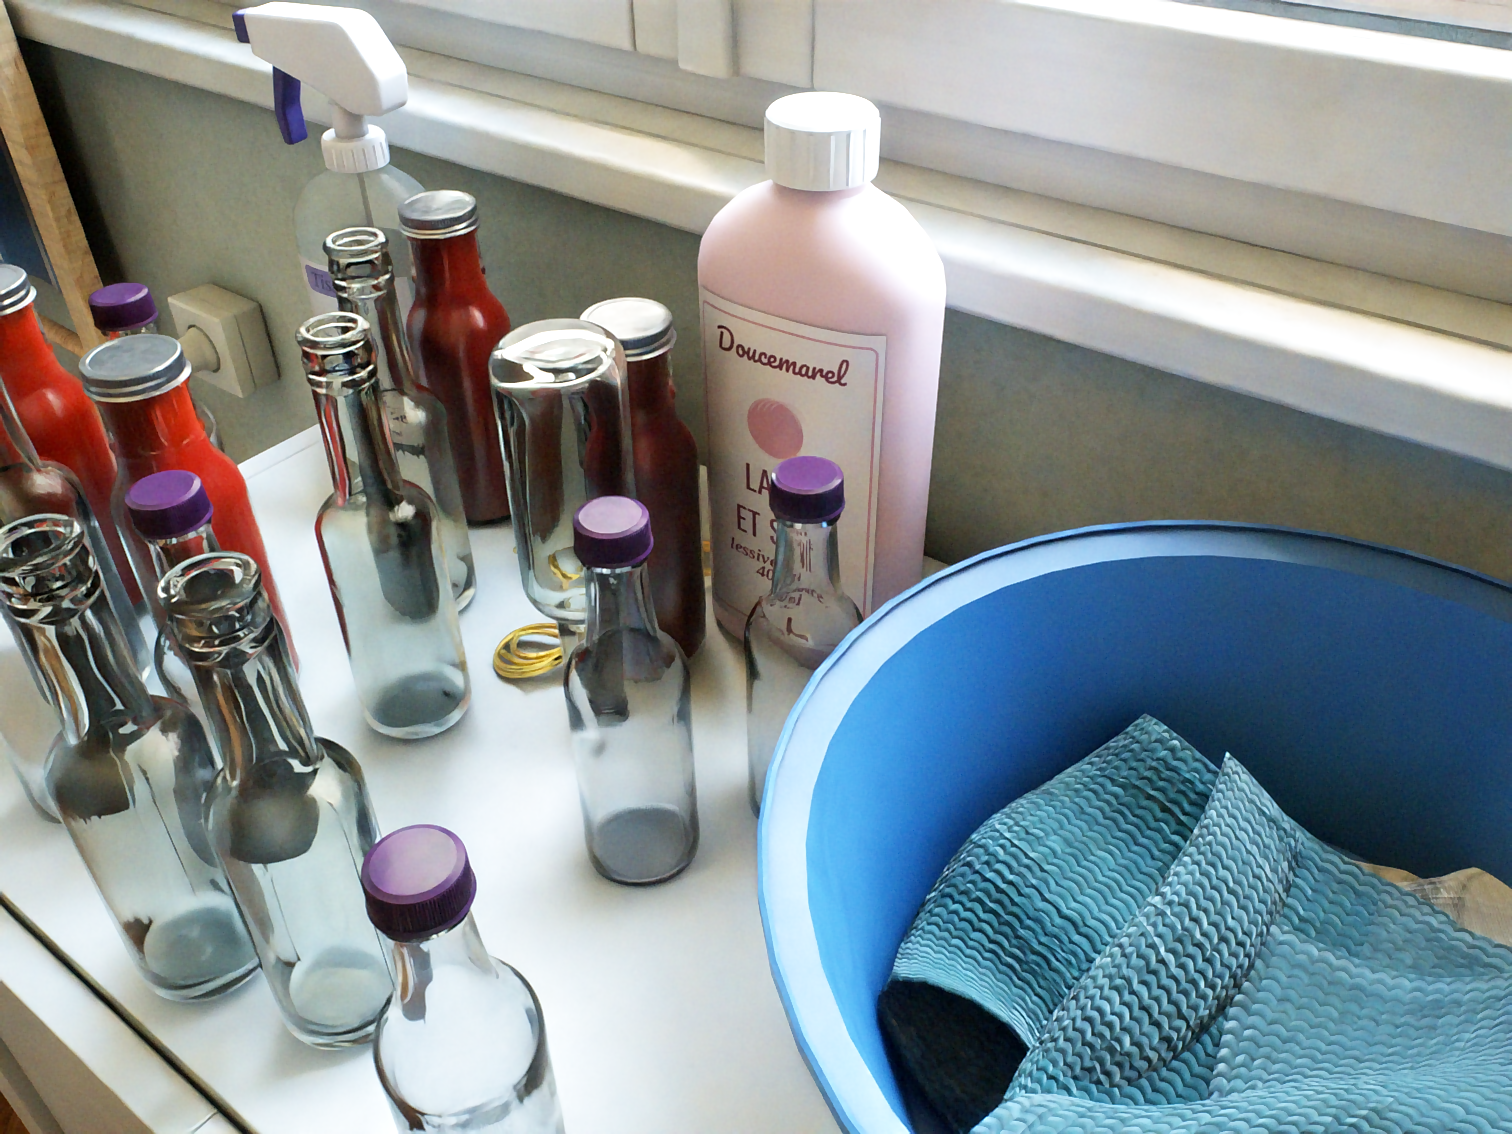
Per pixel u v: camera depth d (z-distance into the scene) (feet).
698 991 1.558
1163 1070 1.352
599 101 2.348
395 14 2.628
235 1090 1.462
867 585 1.857
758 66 2.051
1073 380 1.941
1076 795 1.627
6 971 1.621
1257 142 1.641
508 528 2.346
